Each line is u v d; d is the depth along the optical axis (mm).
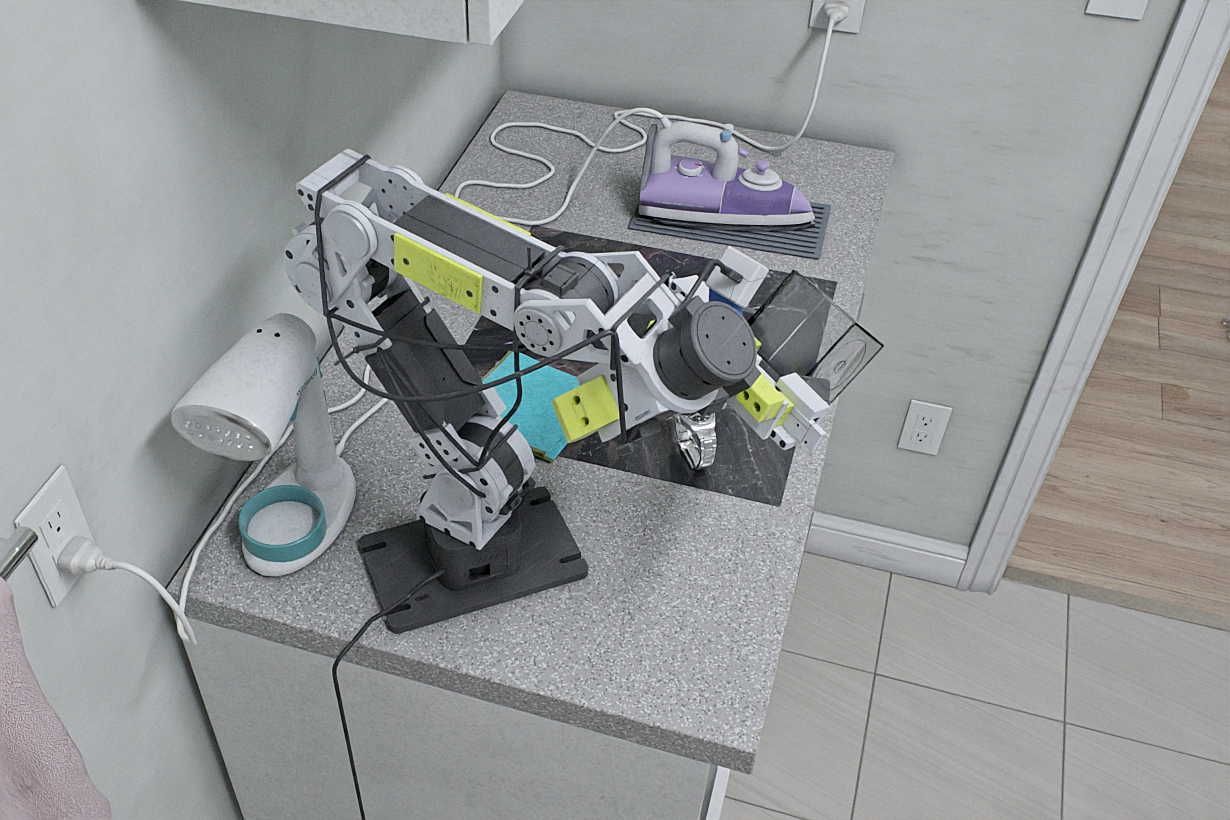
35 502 1019
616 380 907
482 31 920
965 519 2280
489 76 1897
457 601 1215
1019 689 2229
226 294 1259
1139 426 2706
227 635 1266
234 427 1074
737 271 960
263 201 1290
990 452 2154
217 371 1103
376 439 1392
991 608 2358
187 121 1117
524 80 1943
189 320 1200
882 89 1766
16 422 979
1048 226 1829
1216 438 2678
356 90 1447
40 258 962
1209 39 1574
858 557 2420
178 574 1256
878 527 2359
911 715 2193
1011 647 2294
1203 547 2461
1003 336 1984
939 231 1892
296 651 1243
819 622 2339
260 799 1522
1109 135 1708
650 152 1633
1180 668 2259
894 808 2066
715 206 1638
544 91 1945
